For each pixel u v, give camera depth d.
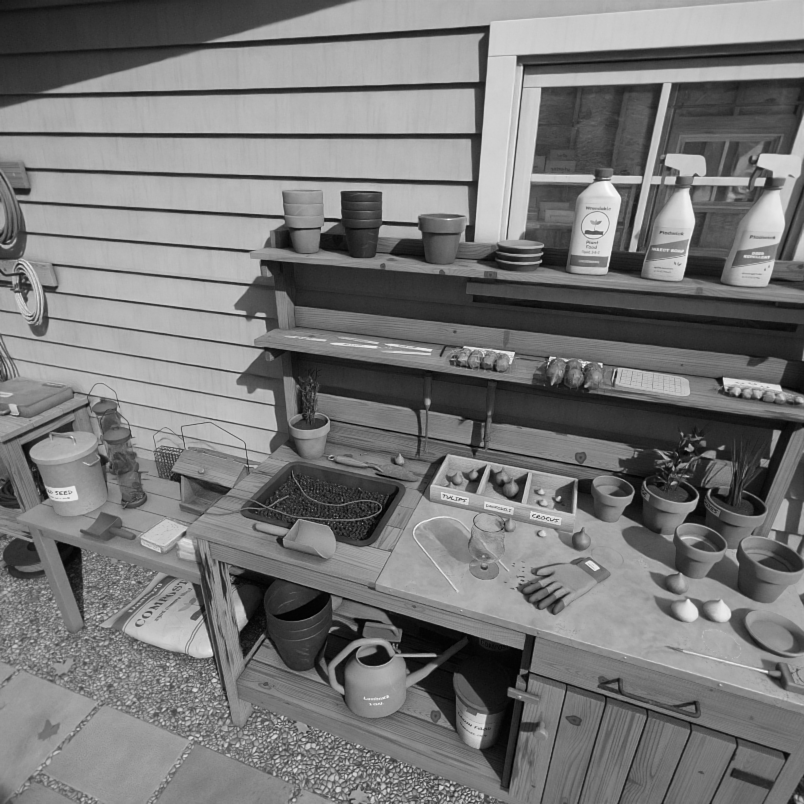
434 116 1.364
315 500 1.600
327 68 1.406
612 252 1.307
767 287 1.151
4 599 2.330
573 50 1.190
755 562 1.176
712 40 1.104
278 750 1.751
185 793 1.630
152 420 2.221
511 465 1.656
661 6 1.125
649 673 1.100
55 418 2.182
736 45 1.108
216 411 2.070
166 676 1.993
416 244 1.467
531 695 1.234
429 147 1.403
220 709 1.877
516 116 1.296
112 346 2.116
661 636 1.129
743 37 1.087
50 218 1.953
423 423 1.704
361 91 1.407
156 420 2.213
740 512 1.358
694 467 1.460
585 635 1.128
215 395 2.047
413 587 1.246
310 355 1.745
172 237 1.798
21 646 2.110
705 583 1.274
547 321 1.487
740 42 1.091
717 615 1.148
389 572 1.291
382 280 1.603
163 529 1.809
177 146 1.657
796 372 1.279
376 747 1.598
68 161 1.816
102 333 2.113
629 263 1.304
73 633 2.168
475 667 1.548
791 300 1.105
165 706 1.886
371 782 1.665
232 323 1.870
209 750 1.746
